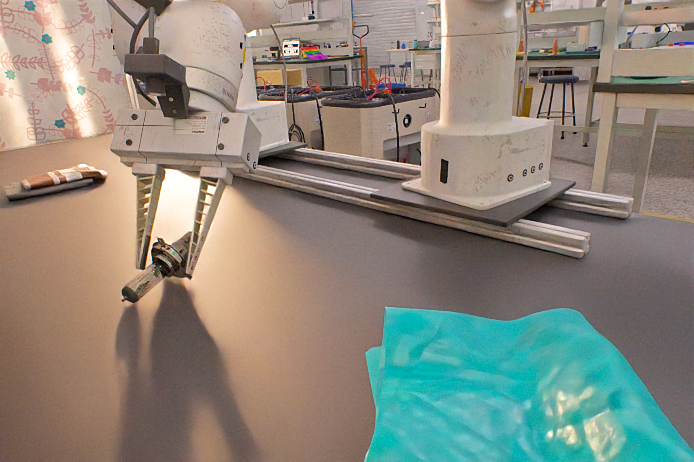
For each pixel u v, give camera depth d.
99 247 0.555
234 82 0.480
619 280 0.417
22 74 1.203
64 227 0.627
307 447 0.264
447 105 0.551
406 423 0.234
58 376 0.335
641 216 0.552
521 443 0.250
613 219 0.548
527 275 0.435
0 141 1.179
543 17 4.119
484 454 0.232
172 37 0.458
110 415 0.296
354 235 0.546
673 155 3.845
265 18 0.774
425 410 0.249
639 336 0.341
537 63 3.561
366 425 0.277
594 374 0.260
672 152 3.934
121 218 0.649
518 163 0.541
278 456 0.259
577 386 0.262
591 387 0.253
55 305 0.431
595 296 0.395
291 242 0.537
